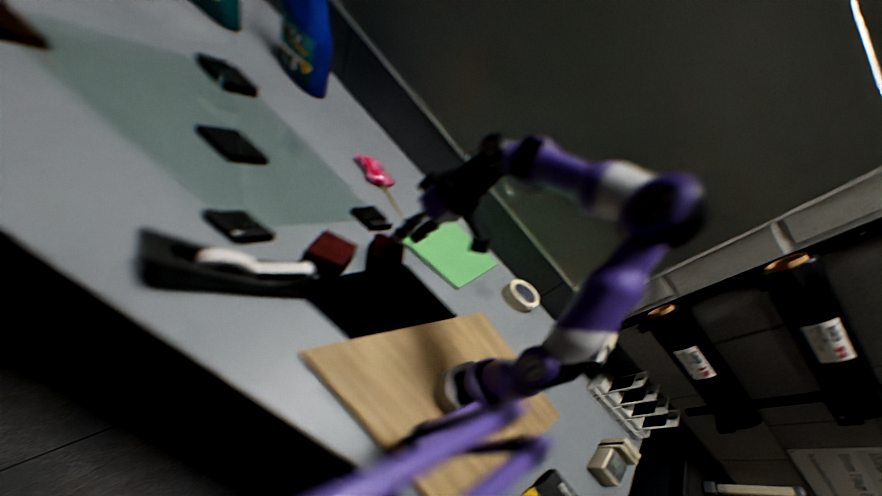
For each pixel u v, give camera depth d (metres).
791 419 0.773
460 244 0.696
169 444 0.850
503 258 0.802
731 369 0.745
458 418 0.263
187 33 0.458
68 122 0.325
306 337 0.401
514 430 0.569
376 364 0.435
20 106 0.305
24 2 0.340
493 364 0.413
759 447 0.889
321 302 0.433
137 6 0.423
